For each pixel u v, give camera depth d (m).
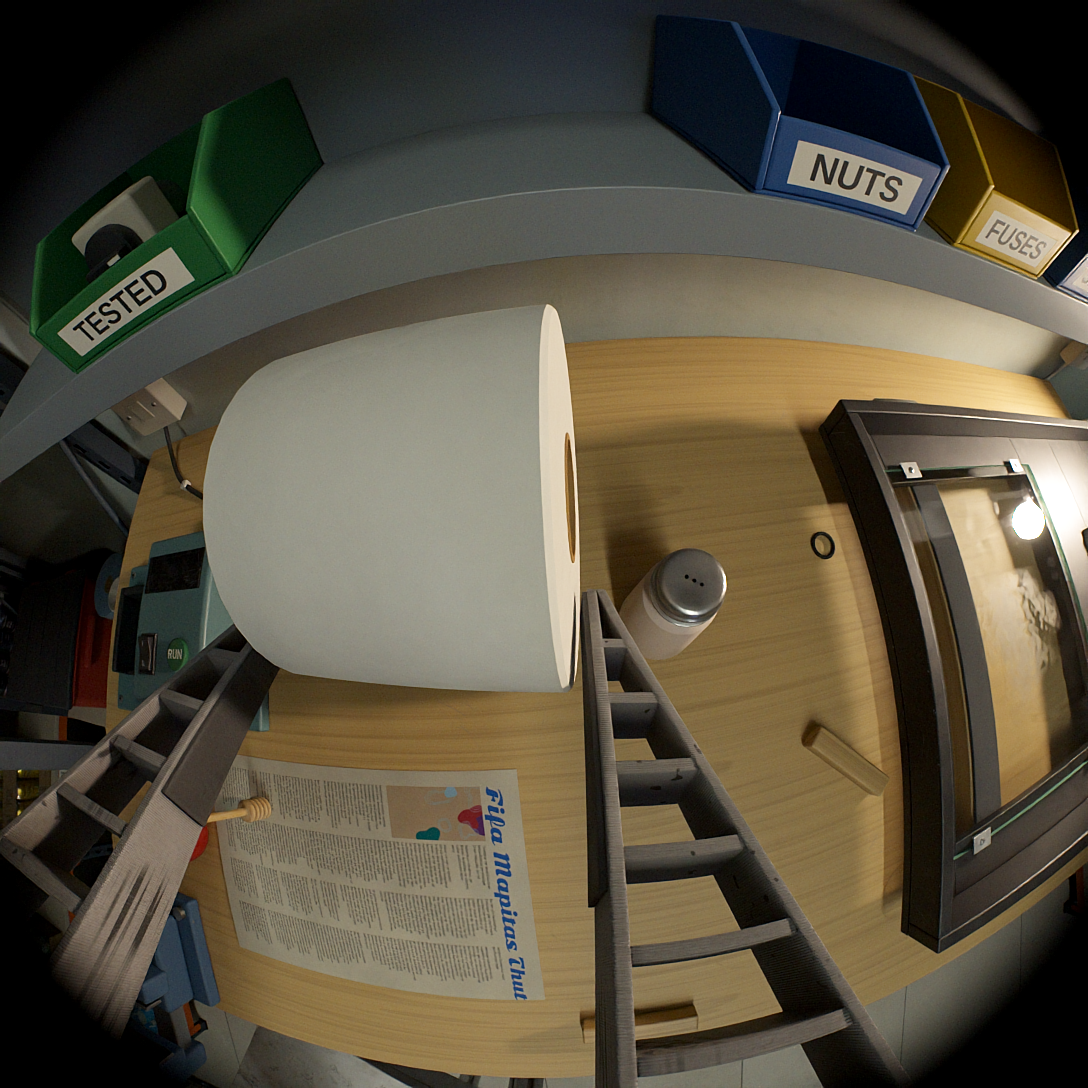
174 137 0.124
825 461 0.343
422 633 0.060
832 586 0.302
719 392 0.376
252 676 0.069
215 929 0.216
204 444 0.417
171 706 0.057
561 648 0.061
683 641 0.238
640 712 0.068
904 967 0.162
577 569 0.112
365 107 0.162
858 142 0.088
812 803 0.243
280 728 0.294
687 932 0.217
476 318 0.064
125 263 0.100
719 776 0.262
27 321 0.181
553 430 0.059
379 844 0.257
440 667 0.066
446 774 0.277
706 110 0.125
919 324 0.362
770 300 0.369
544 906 0.236
